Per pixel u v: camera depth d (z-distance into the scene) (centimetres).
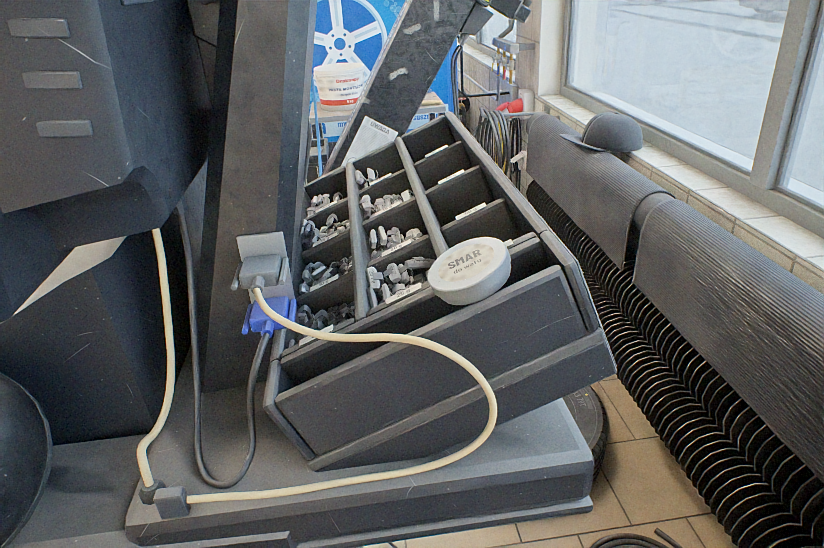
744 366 109.0
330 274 66.7
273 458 51.2
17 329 51.6
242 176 49.6
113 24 34.2
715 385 125.2
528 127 230.8
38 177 34.8
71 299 50.9
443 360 45.5
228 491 48.2
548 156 207.6
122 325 53.5
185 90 50.0
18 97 32.6
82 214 40.6
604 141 178.7
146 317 57.5
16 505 44.7
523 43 257.5
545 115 224.1
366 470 49.4
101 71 33.3
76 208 39.9
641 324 154.3
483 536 147.5
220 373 59.0
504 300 43.6
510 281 48.8
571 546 143.4
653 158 173.5
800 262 114.7
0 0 30.4
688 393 150.7
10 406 46.0
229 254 52.9
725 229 127.2
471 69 392.9
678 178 157.1
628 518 149.5
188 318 70.7
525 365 46.9
